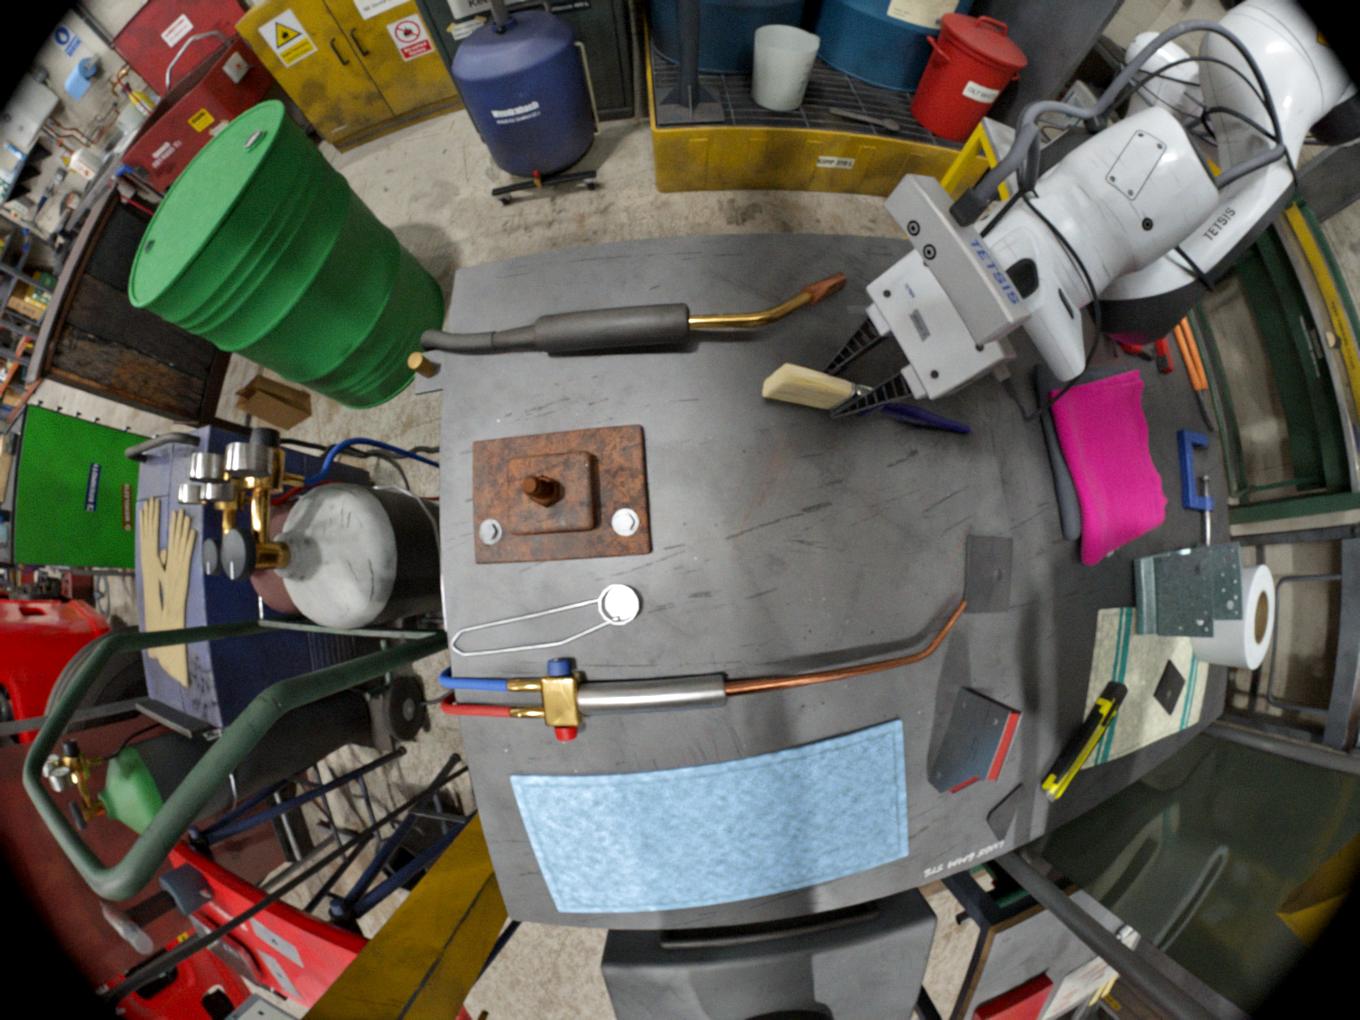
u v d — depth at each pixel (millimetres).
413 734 1074
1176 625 308
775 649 390
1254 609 273
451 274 1384
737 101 1178
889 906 424
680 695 357
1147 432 399
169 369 847
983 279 159
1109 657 375
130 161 642
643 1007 352
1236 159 102
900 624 392
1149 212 130
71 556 473
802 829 359
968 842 353
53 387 1442
